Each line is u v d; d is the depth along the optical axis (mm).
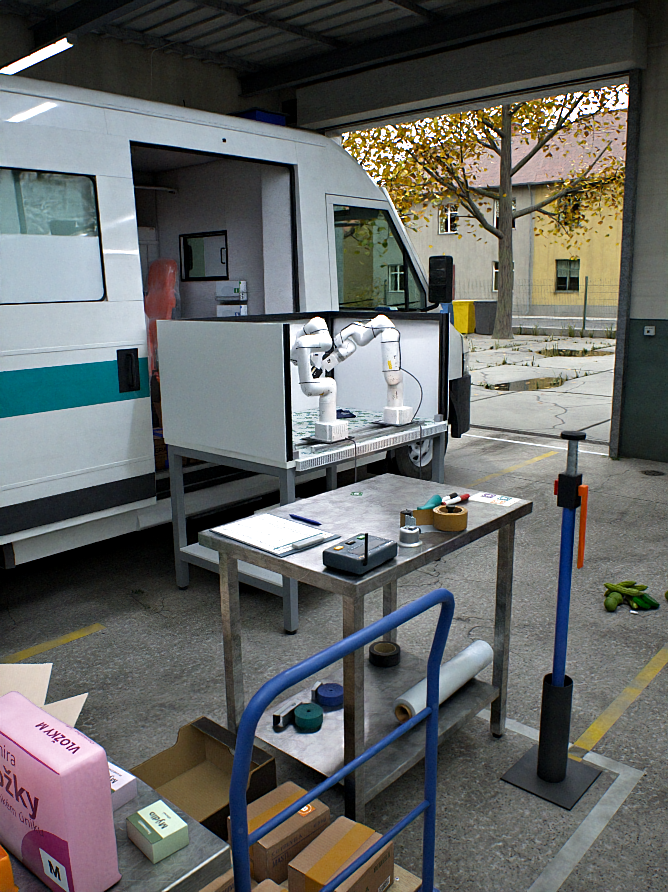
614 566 4135
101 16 5735
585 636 3318
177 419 3642
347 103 7713
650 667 3030
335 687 2483
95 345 3474
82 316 3417
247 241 4908
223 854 1031
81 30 6037
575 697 2825
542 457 6762
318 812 1755
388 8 6501
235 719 2261
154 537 4738
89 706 2809
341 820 1727
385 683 2569
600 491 5633
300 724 2314
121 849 1031
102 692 2909
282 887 1676
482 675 3004
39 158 3199
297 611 3386
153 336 5295
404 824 1532
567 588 2209
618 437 6665
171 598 3800
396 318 4182
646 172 6196
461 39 6458
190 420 3575
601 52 5924
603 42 5899
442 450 4137
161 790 2008
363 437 3597
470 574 4063
